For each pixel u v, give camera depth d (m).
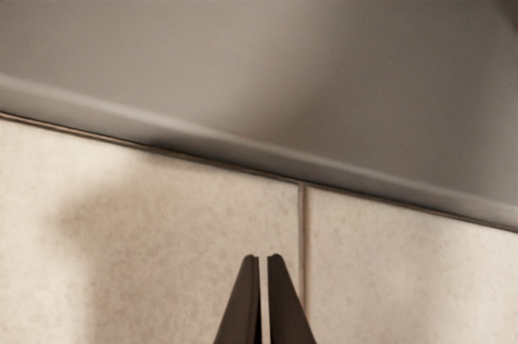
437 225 0.251
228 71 0.189
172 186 0.188
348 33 0.223
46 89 0.156
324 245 0.215
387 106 0.225
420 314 0.234
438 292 0.242
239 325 0.112
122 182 0.179
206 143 0.185
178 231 0.185
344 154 0.208
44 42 0.158
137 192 0.181
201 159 0.198
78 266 0.166
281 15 0.206
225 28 0.192
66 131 0.175
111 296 0.169
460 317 0.246
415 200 0.240
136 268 0.175
